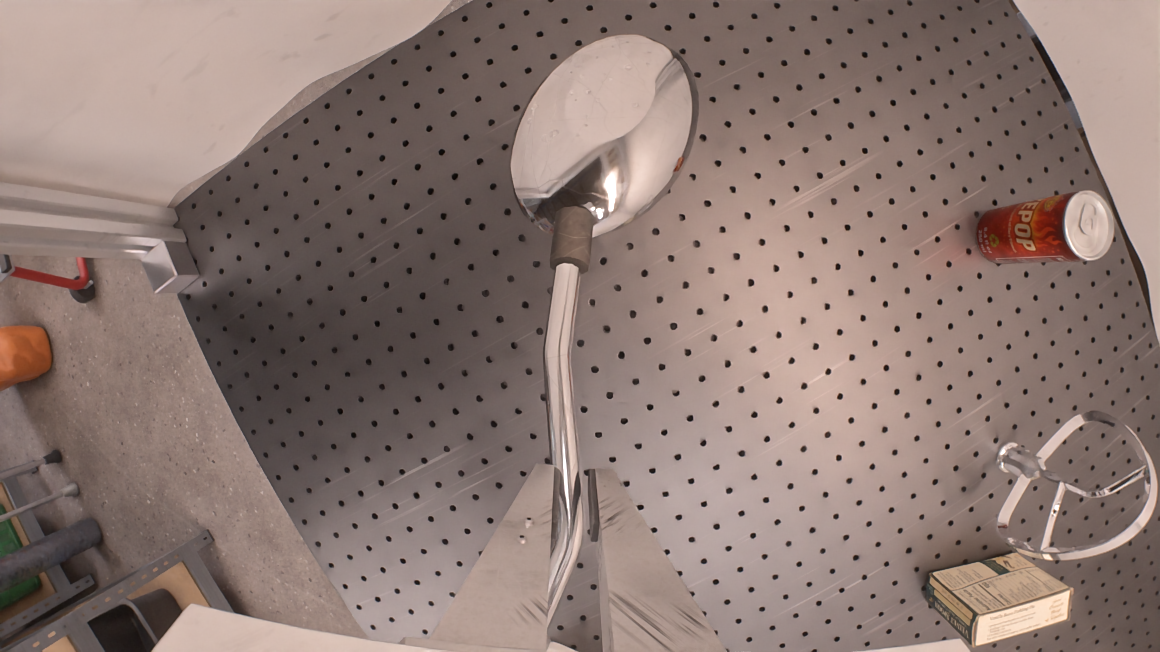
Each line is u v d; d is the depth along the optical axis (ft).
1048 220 1.166
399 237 1.584
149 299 4.277
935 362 1.527
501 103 1.552
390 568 1.635
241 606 4.376
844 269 1.529
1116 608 1.527
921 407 1.535
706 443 1.576
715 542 1.582
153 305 4.277
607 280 1.562
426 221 1.578
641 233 1.552
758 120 1.521
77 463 4.411
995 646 1.557
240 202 1.604
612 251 1.558
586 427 1.583
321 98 1.576
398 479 1.618
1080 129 2.029
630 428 1.578
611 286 1.562
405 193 1.577
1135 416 1.496
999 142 1.484
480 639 0.332
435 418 1.603
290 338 1.614
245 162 1.599
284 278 1.607
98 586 4.477
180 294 1.629
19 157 0.993
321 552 1.645
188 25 1.043
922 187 1.505
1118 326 1.487
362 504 1.628
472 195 1.568
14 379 4.029
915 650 0.260
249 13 1.122
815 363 1.545
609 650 0.357
